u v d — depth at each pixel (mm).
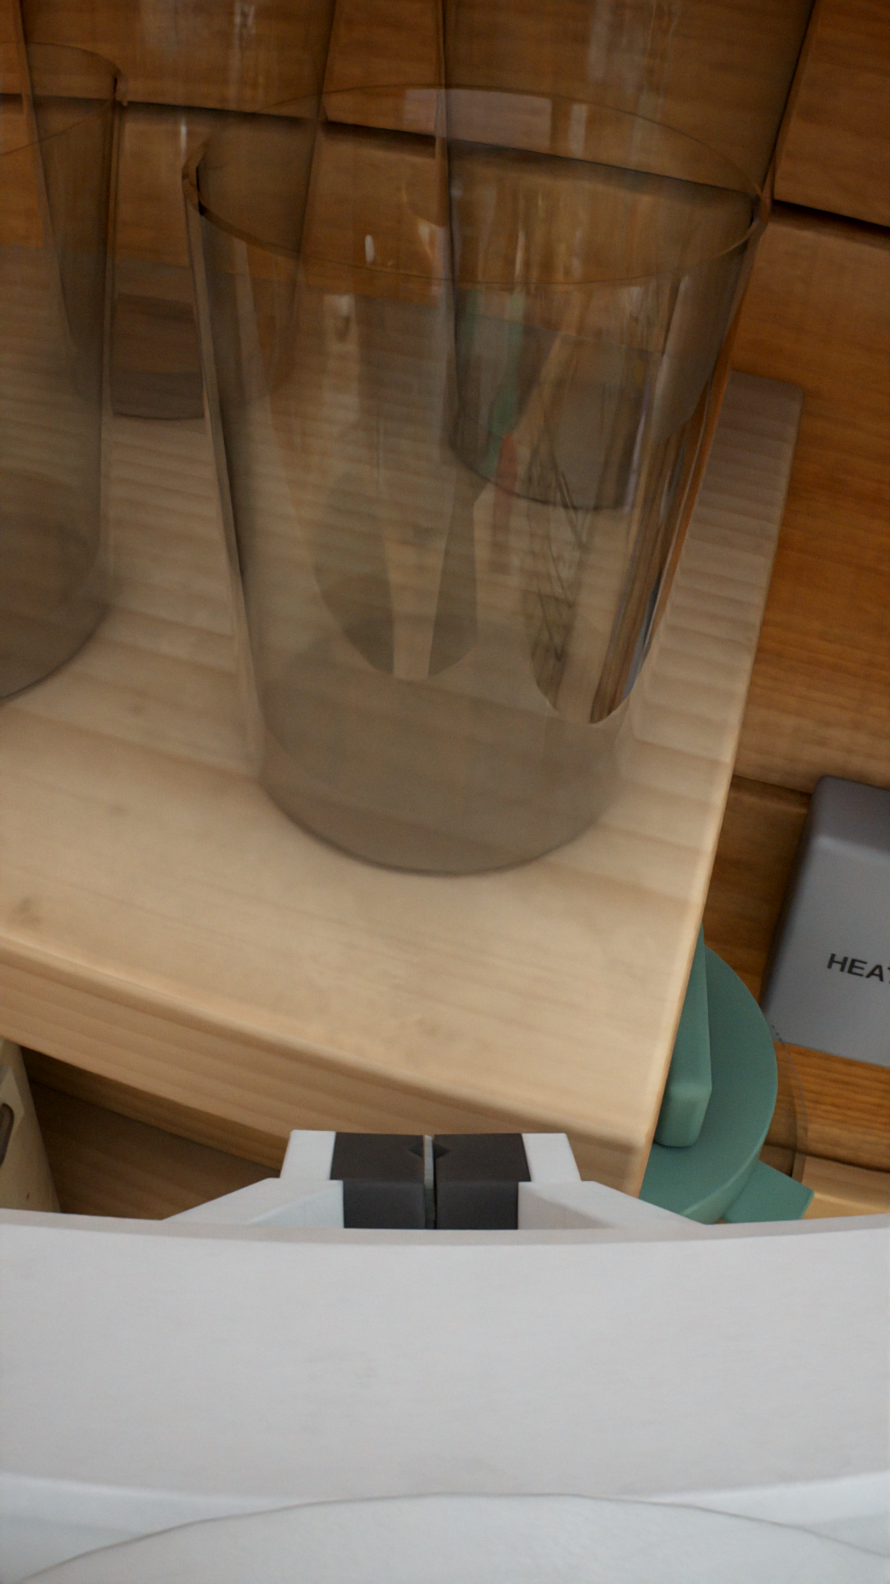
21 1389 70
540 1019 194
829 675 406
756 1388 76
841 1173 521
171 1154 596
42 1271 85
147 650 244
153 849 210
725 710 249
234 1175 593
